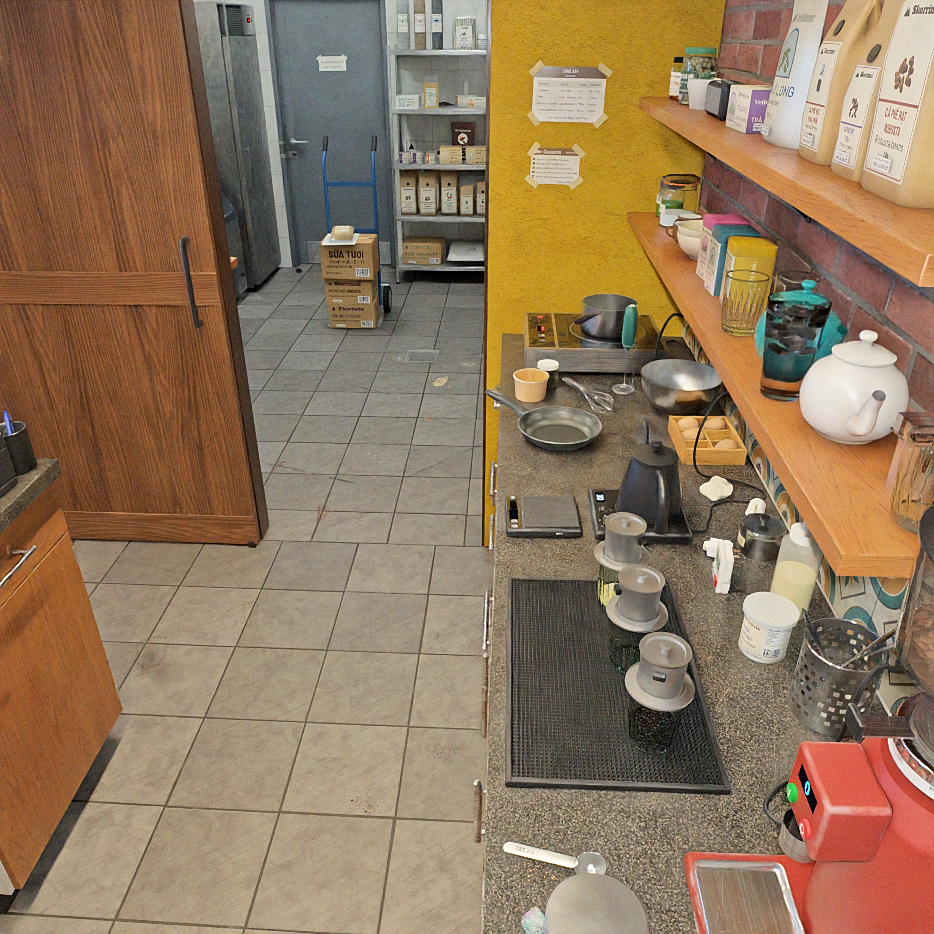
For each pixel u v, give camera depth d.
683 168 2.358
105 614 2.718
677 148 2.331
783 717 1.147
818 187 0.951
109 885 1.852
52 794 1.849
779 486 1.638
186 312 2.617
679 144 2.326
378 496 3.404
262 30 5.773
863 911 0.738
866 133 0.954
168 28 2.201
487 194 2.425
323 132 6.178
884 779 0.704
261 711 2.333
